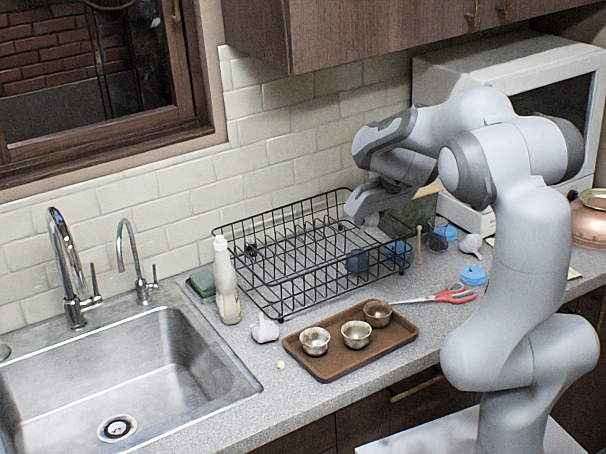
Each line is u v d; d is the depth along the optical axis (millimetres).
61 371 1739
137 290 1813
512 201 1052
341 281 1866
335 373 1531
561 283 1079
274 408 1483
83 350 1749
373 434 1683
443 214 2086
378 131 1392
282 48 1511
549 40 2042
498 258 1089
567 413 2096
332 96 1964
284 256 1840
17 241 1686
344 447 1649
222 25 1737
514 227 1045
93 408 1763
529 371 1150
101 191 1739
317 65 1523
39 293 1766
